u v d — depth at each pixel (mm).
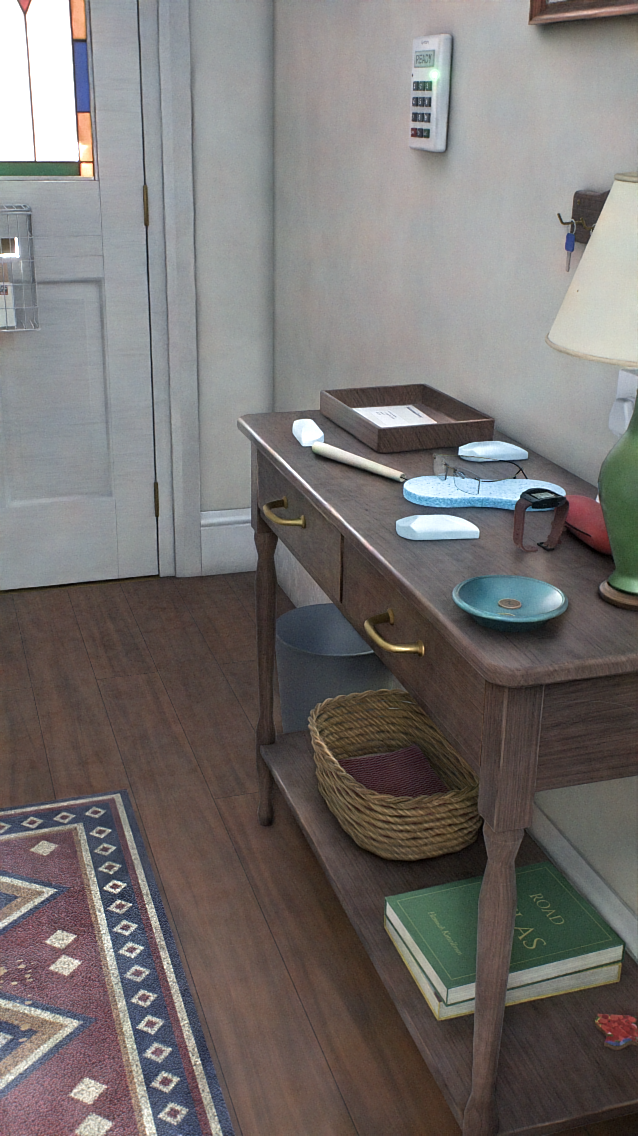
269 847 2254
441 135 2133
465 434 1893
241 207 3208
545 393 1889
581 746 1258
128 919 2046
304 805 2060
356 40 2526
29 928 2022
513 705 1200
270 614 2157
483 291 2064
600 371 1728
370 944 1726
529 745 1224
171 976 1916
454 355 2203
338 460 1801
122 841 2258
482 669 1183
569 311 1198
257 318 3325
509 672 1161
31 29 2933
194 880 2157
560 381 1840
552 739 1243
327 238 2825
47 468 3302
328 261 2834
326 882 2156
